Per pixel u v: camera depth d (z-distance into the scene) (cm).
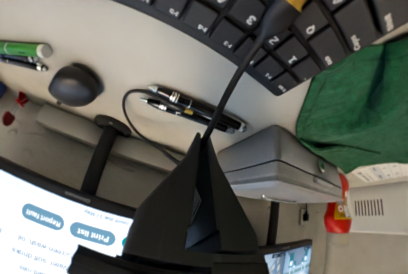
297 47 6.7
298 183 15.3
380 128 11.2
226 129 19.9
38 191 14.9
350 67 7.5
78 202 17.6
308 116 14.0
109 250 17.3
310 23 5.2
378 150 15.0
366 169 22.7
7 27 7.9
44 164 25.4
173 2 6.0
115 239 18.3
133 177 35.1
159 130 26.8
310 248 38.8
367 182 30.8
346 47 5.7
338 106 11.2
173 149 35.1
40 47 9.9
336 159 19.5
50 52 11.3
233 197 7.1
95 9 7.8
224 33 7.3
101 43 10.9
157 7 6.3
